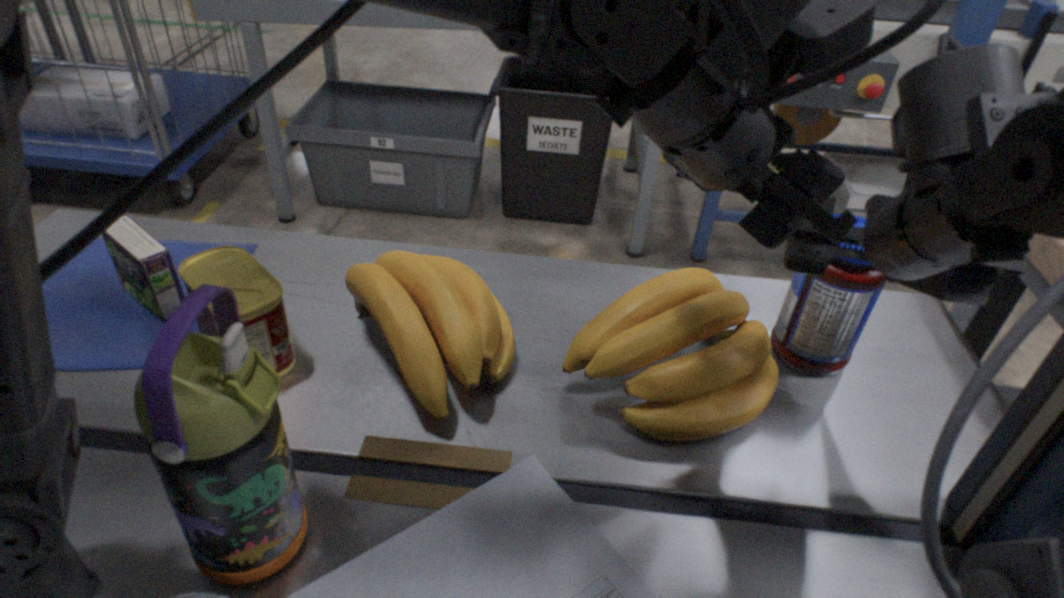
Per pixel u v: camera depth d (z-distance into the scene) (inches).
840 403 24.10
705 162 15.04
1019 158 13.03
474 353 21.46
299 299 27.01
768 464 21.78
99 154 82.19
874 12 14.43
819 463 21.93
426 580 18.03
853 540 19.78
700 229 82.19
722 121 14.05
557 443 21.98
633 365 21.67
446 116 95.14
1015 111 14.57
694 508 20.51
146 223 30.63
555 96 78.85
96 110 83.56
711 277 24.20
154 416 13.52
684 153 14.77
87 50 103.49
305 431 21.82
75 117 84.23
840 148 97.70
